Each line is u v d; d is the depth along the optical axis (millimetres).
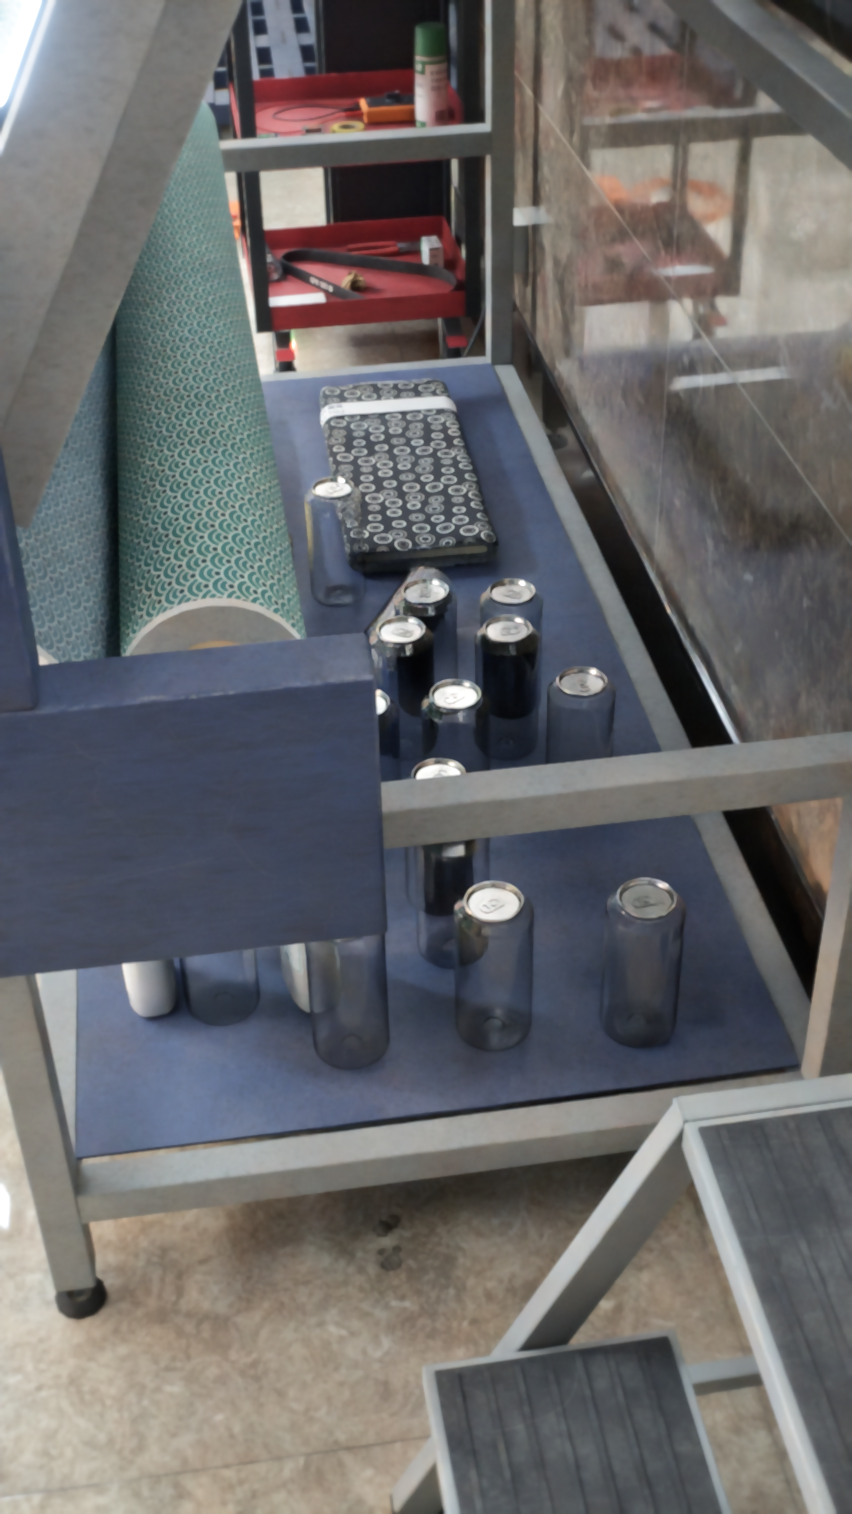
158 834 1248
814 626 1714
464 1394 1308
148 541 1473
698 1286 1666
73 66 996
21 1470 1522
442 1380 1318
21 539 1466
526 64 2784
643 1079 1649
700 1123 1211
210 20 1032
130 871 1264
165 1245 1717
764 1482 1500
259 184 3032
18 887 1257
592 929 1821
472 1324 1637
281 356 3195
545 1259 1695
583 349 2599
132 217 1094
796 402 1696
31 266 1060
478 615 2324
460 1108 1625
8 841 1231
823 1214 1140
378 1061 1675
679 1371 1323
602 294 2443
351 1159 1584
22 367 1097
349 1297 1664
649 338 2217
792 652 1789
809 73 1382
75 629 1445
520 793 1365
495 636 1983
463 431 2771
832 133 1326
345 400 2771
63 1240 1586
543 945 1802
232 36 2881
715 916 1833
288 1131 1607
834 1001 1556
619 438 2435
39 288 1069
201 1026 1717
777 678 1848
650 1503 1232
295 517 2553
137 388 1732
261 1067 1671
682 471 2130
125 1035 1709
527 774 1385
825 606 1676
